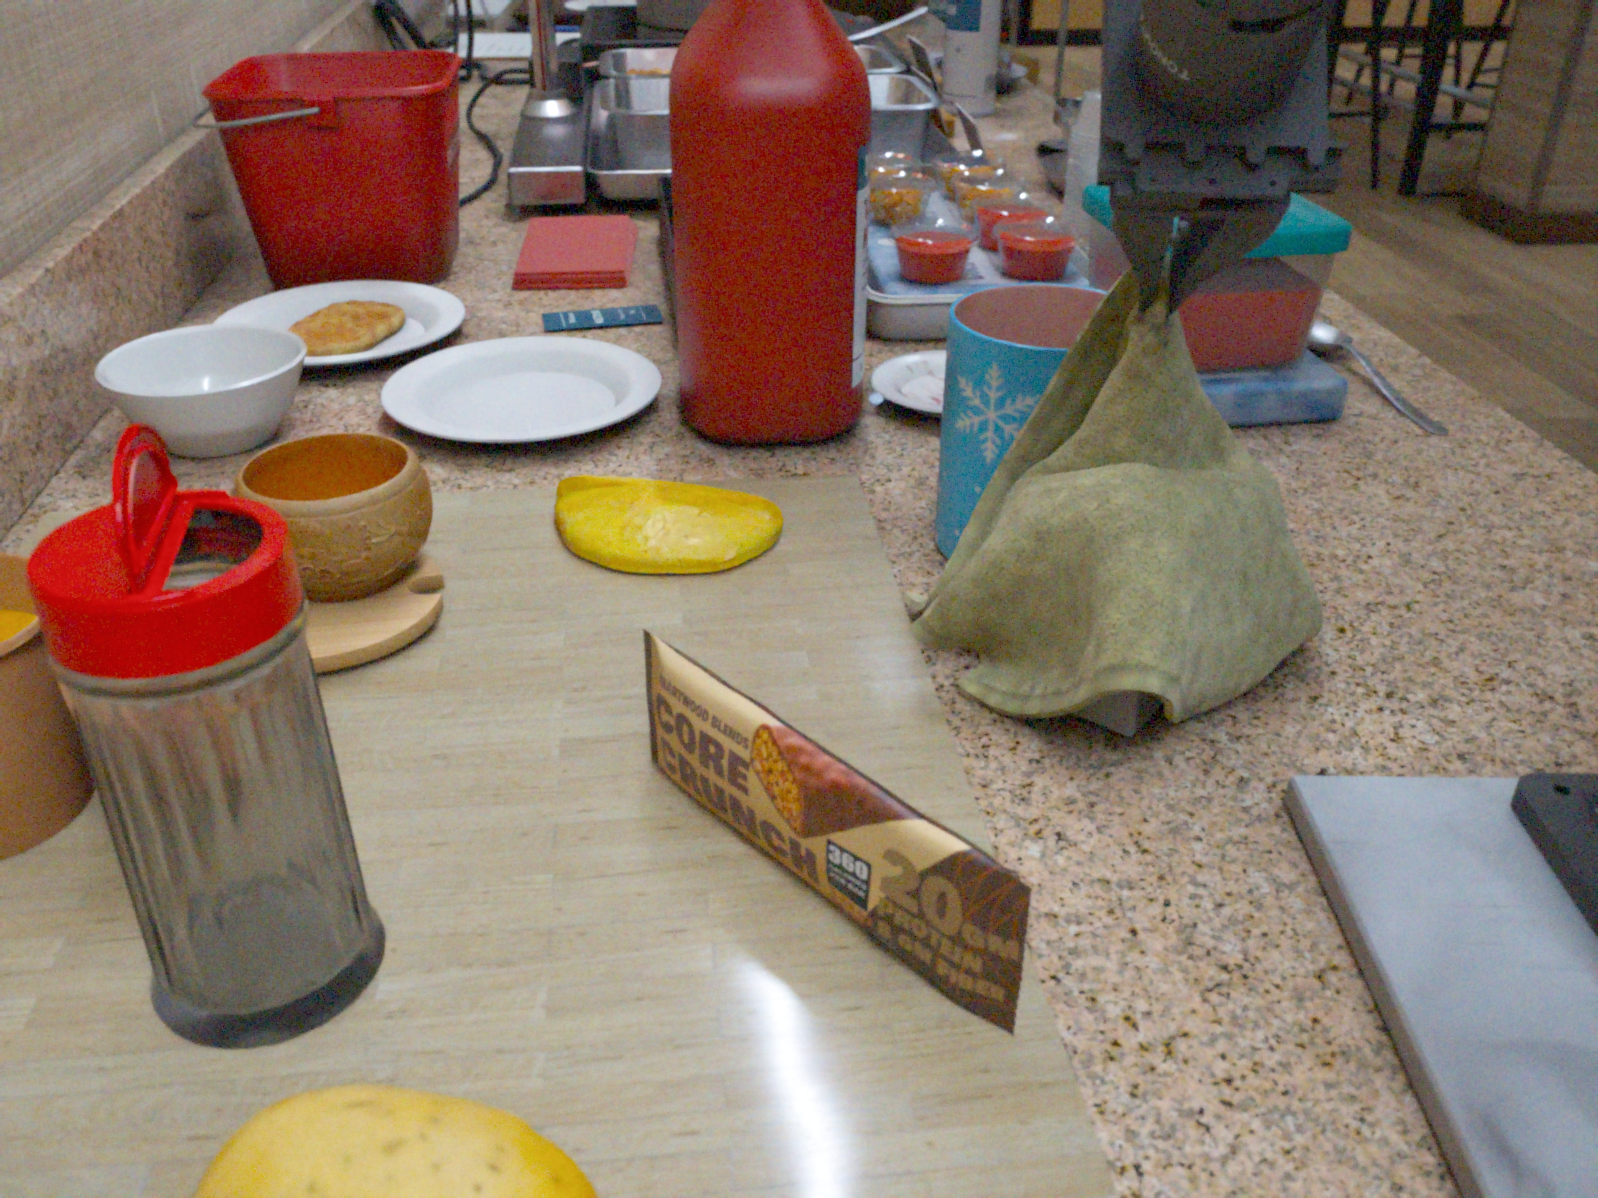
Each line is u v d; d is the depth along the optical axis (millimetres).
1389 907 451
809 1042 417
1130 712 546
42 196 809
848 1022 424
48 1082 402
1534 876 464
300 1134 322
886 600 645
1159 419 552
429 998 432
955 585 553
